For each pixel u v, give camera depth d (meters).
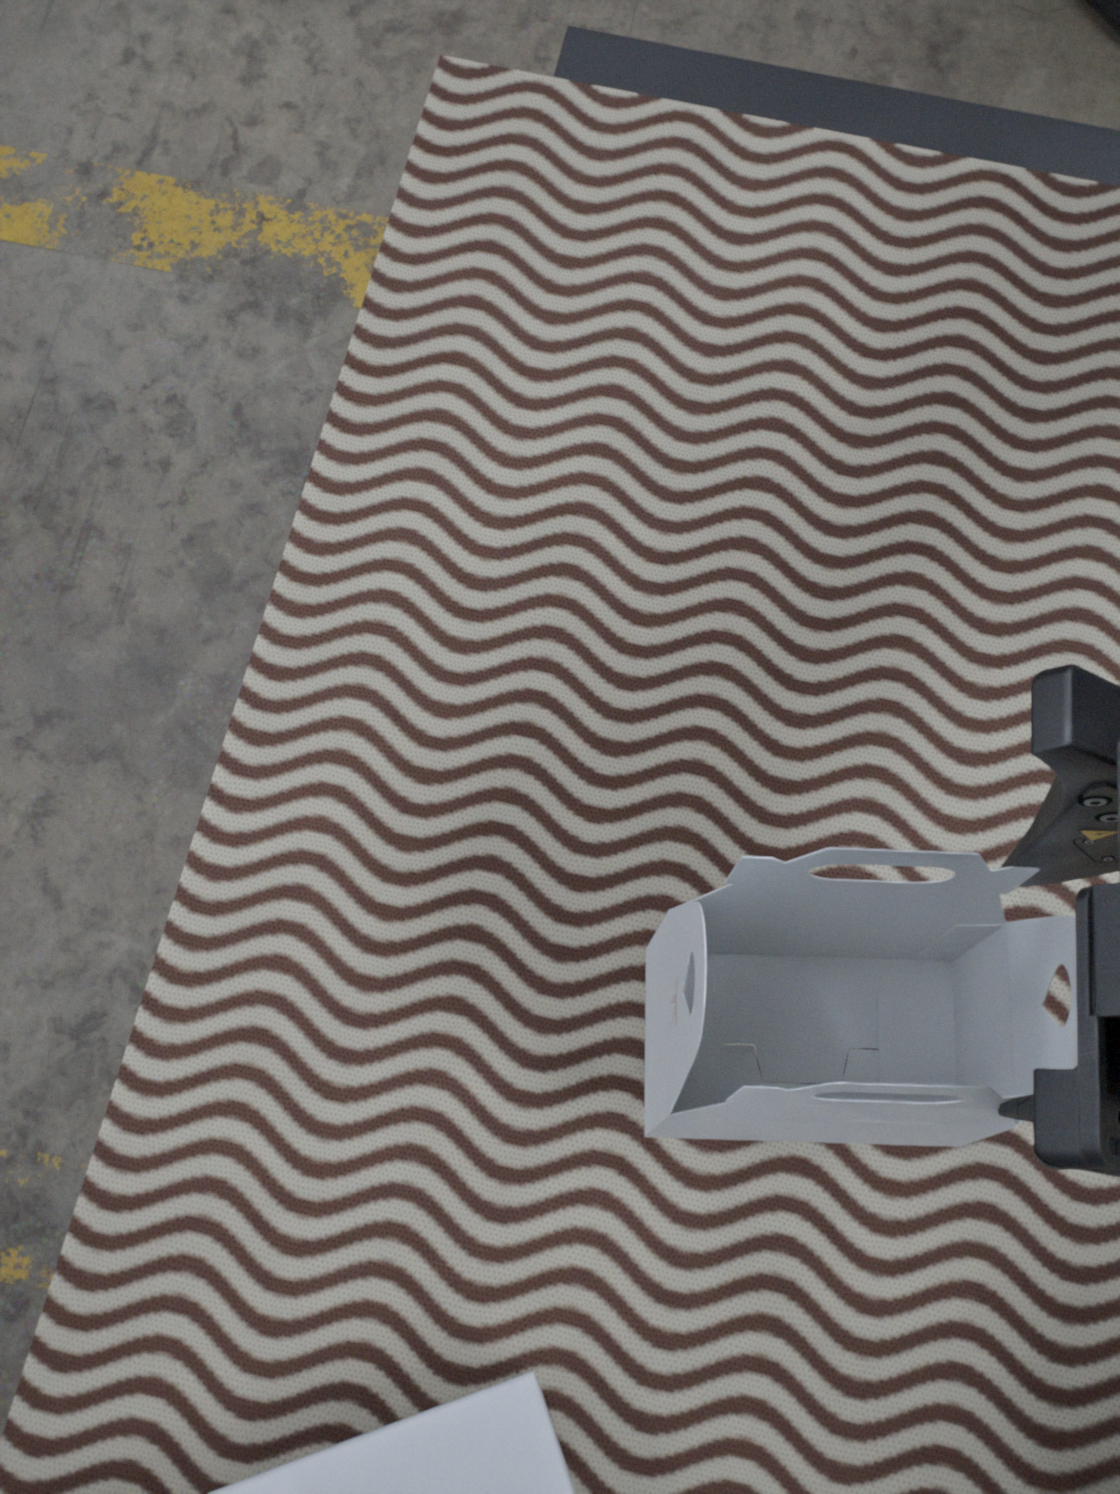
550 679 0.741
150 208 1.807
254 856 0.718
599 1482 0.645
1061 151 0.823
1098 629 0.747
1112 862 0.520
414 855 0.718
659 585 0.754
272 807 0.725
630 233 0.808
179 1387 0.656
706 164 0.819
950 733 0.733
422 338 0.792
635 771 0.728
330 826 0.722
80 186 1.816
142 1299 0.666
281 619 0.750
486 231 0.809
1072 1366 0.656
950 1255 0.668
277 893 0.714
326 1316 0.663
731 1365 0.657
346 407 0.781
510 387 0.784
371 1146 0.682
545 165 0.820
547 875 0.715
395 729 0.735
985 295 0.797
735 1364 0.657
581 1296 0.665
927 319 0.793
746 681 0.740
